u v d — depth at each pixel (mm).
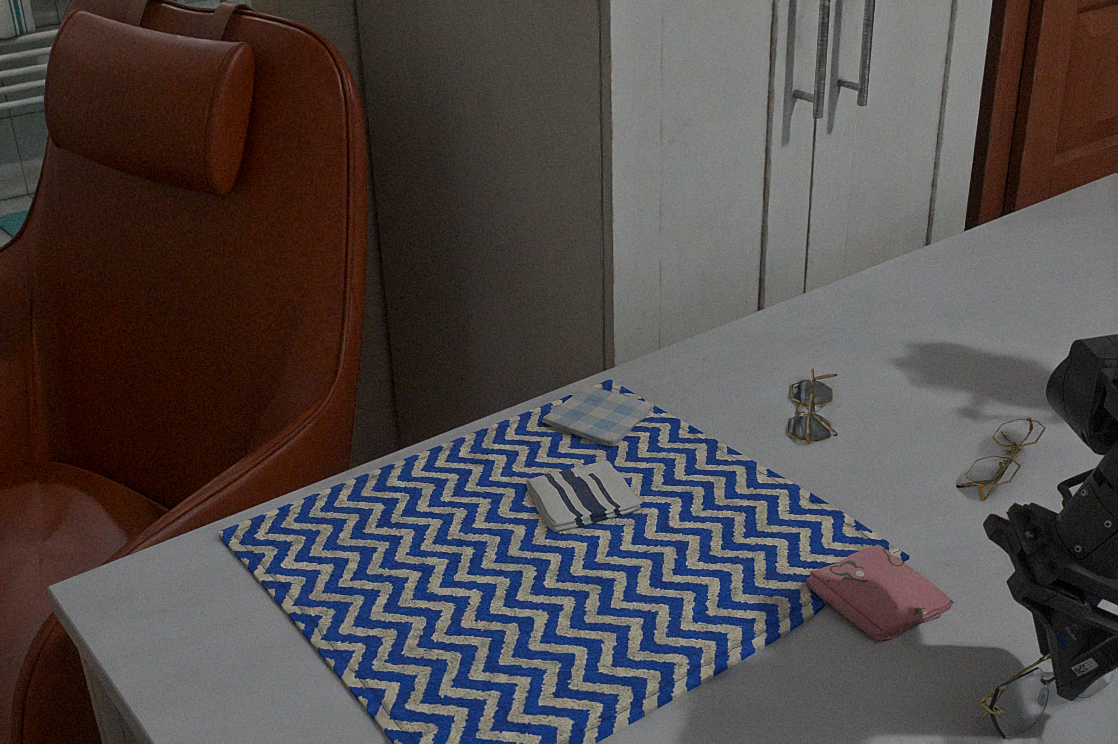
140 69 1571
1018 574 874
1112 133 2014
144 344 1732
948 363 1413
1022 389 1359
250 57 1530
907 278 1606
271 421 1578
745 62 1514
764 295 1670
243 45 1521
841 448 1268
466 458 1264
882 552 1098
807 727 941
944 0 1671
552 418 1307
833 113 1618
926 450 1261
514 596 1076
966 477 1199
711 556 1116
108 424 1819
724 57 1492
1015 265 1631
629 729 944
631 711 954
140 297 1719
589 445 1279
